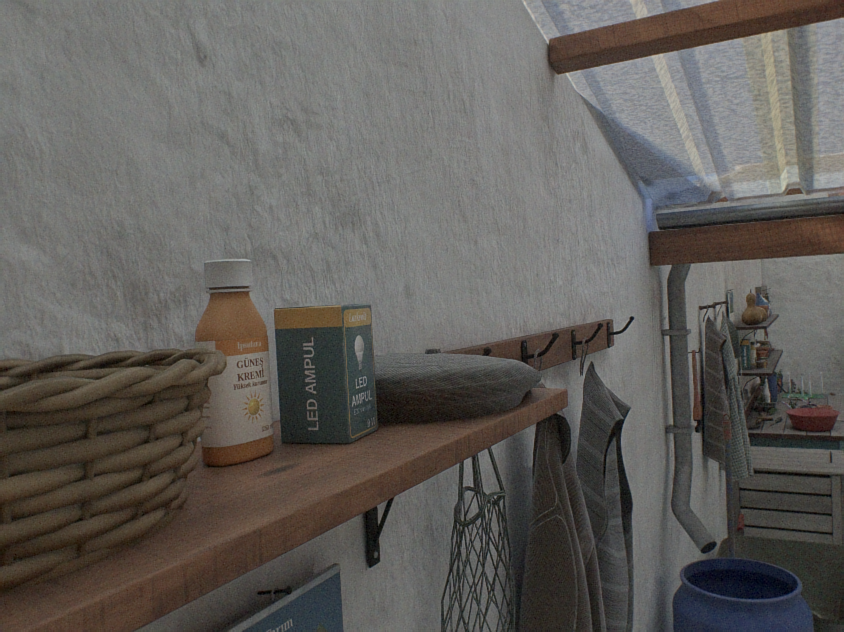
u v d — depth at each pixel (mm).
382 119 924
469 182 1151
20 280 495
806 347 7022
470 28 1173
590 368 1505
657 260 2345
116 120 569
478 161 1185
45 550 309
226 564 354
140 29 593
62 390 300
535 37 1447
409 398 650
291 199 756
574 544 1203
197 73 647
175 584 326
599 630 1320
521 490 1302
